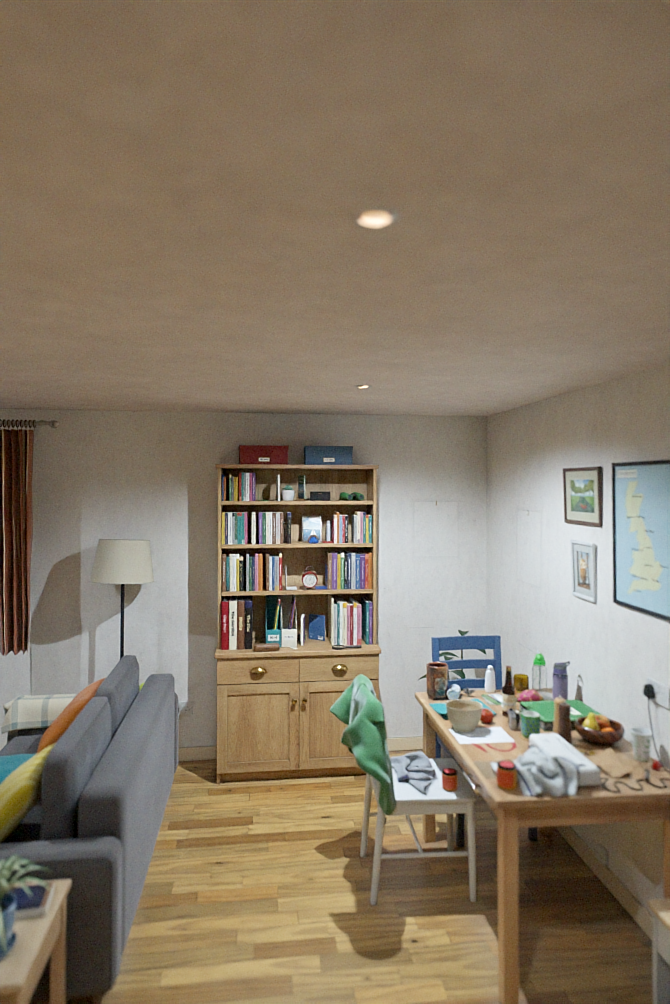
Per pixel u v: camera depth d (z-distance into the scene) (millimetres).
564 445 3474
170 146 946
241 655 4046
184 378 2995
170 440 4374
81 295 1689
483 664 3857
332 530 4341
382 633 4568
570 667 3414
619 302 1746
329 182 1054
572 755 2529
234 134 913
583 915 2869
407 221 1208
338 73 779
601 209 1160
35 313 1871
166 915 2858
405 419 4560
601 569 3105
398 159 980
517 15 686
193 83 800
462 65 765
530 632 3907
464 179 1044
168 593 4390
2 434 3939
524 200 1121
